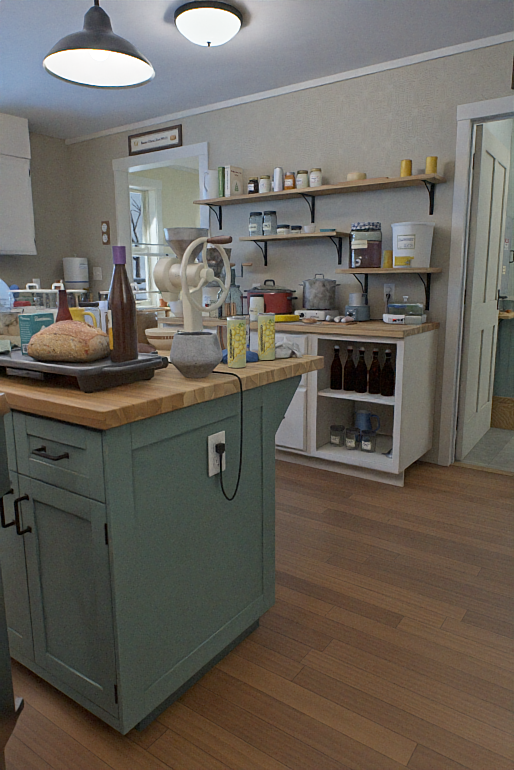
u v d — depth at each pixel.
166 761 1.353
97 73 1.798
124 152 4.661
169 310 6.242
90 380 1.319
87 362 1.450
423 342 3.150
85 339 1.427
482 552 2.366
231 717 1.487
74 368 1.305
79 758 1.363
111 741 1.412
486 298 3.688
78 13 2.653
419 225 3.085
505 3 2.582
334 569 2.236
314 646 1.771
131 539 1.280
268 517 1.766
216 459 1.501
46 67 1.667
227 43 3.004
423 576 2.180
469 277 3.320
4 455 1.231
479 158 3.187
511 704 1.526
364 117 3.416
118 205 4.799
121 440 1.224
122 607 1.279
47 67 1.672
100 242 5.012
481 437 4.015
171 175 6.189
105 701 1.348
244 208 4.040
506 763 1.341
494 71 2.964
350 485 3.135
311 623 1.888
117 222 4.822
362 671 1.657
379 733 1.432
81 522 1.300
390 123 3.329
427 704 1.528
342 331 3.046
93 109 4.161
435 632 1.836
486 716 1.485
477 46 2.977
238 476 1.563
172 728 1.452
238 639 1.776
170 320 3.797
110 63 1.777
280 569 2.239
